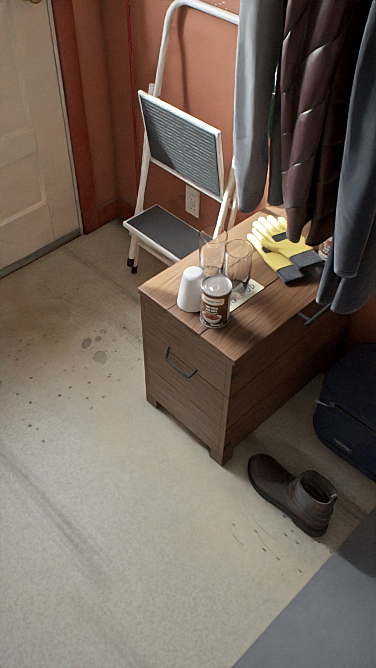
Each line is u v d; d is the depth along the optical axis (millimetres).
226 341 1478
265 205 1950
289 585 1590
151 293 1591
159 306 1570
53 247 2487
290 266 1637
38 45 1953
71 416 1945
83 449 1863
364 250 1095
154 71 2009
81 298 2308
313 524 1635
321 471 1815
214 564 1626
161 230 2100
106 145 2389
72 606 1552
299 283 1618
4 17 1839
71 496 1758
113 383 2035
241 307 1557
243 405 1670
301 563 1629
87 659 1470
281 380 1777
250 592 1577
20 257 2396
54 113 2139
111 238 2551
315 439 1890
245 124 1118
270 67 1019
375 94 879
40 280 2375
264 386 1704
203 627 1519
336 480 1795
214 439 1759
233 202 1867
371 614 1537
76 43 2026
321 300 1223
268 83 1047
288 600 1564
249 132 1116
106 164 2445
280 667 1455
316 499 1681
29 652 1480
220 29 1714
